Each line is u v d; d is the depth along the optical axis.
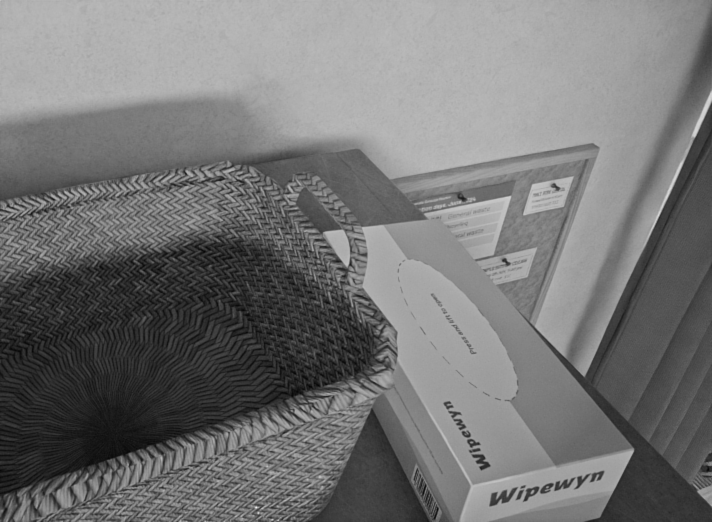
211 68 0.755
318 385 0.461
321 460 0.380
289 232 0.490
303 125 0.838
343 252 0.553
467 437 0.407
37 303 0.511
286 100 0.811
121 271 0.532
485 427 0.414
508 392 0.438
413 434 0.441
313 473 0.385
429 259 0.551
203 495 0.346
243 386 0.501
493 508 0.396
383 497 0.440
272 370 0.514
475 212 1.014
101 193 0.496
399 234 0.578
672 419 1.216
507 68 0.920
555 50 0.938
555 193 1.064
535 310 1.187
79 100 0.715
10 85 0.680
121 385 0.496
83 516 0.311
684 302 1.052
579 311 1.274
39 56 0.678
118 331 0.541
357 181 0.768
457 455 0.396
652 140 1.114
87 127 0.732
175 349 0.529
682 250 1.027
